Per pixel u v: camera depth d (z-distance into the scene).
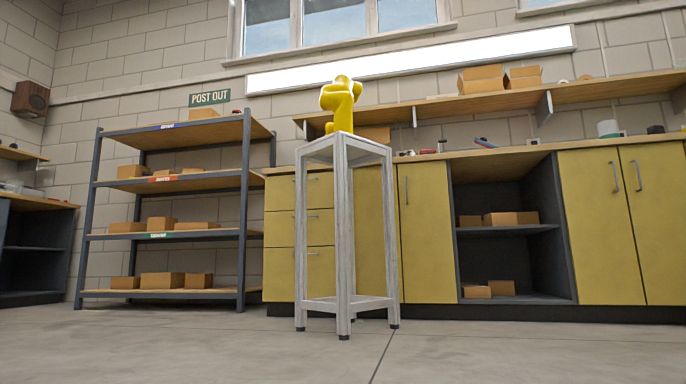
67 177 3.352
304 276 1.583
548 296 1.835
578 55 2.432
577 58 2.430
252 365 1.023
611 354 1.076
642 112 2.269
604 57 2.380
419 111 2.464
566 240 1.667
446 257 1.764
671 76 2.048
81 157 3.357
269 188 2.076
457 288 1.743
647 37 2.347
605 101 2.334
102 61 3.533
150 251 2.971
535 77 2.251
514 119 2.454
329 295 1.870
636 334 1.358
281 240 1.995
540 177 1.935
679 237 1.546
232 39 3.296
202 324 1.766
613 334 1.365
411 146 2.595
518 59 2.528
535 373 0.906
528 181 2.156
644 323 1.574
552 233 1.811
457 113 2.507
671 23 2.328
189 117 2.700
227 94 3.082
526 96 2.267
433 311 1.796
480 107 2.416
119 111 3.351
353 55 2.822
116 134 2.676
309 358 1.089
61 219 3.170
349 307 1.373
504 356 1.074
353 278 1.793
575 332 1.415
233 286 2.690
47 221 3.206
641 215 1.596
